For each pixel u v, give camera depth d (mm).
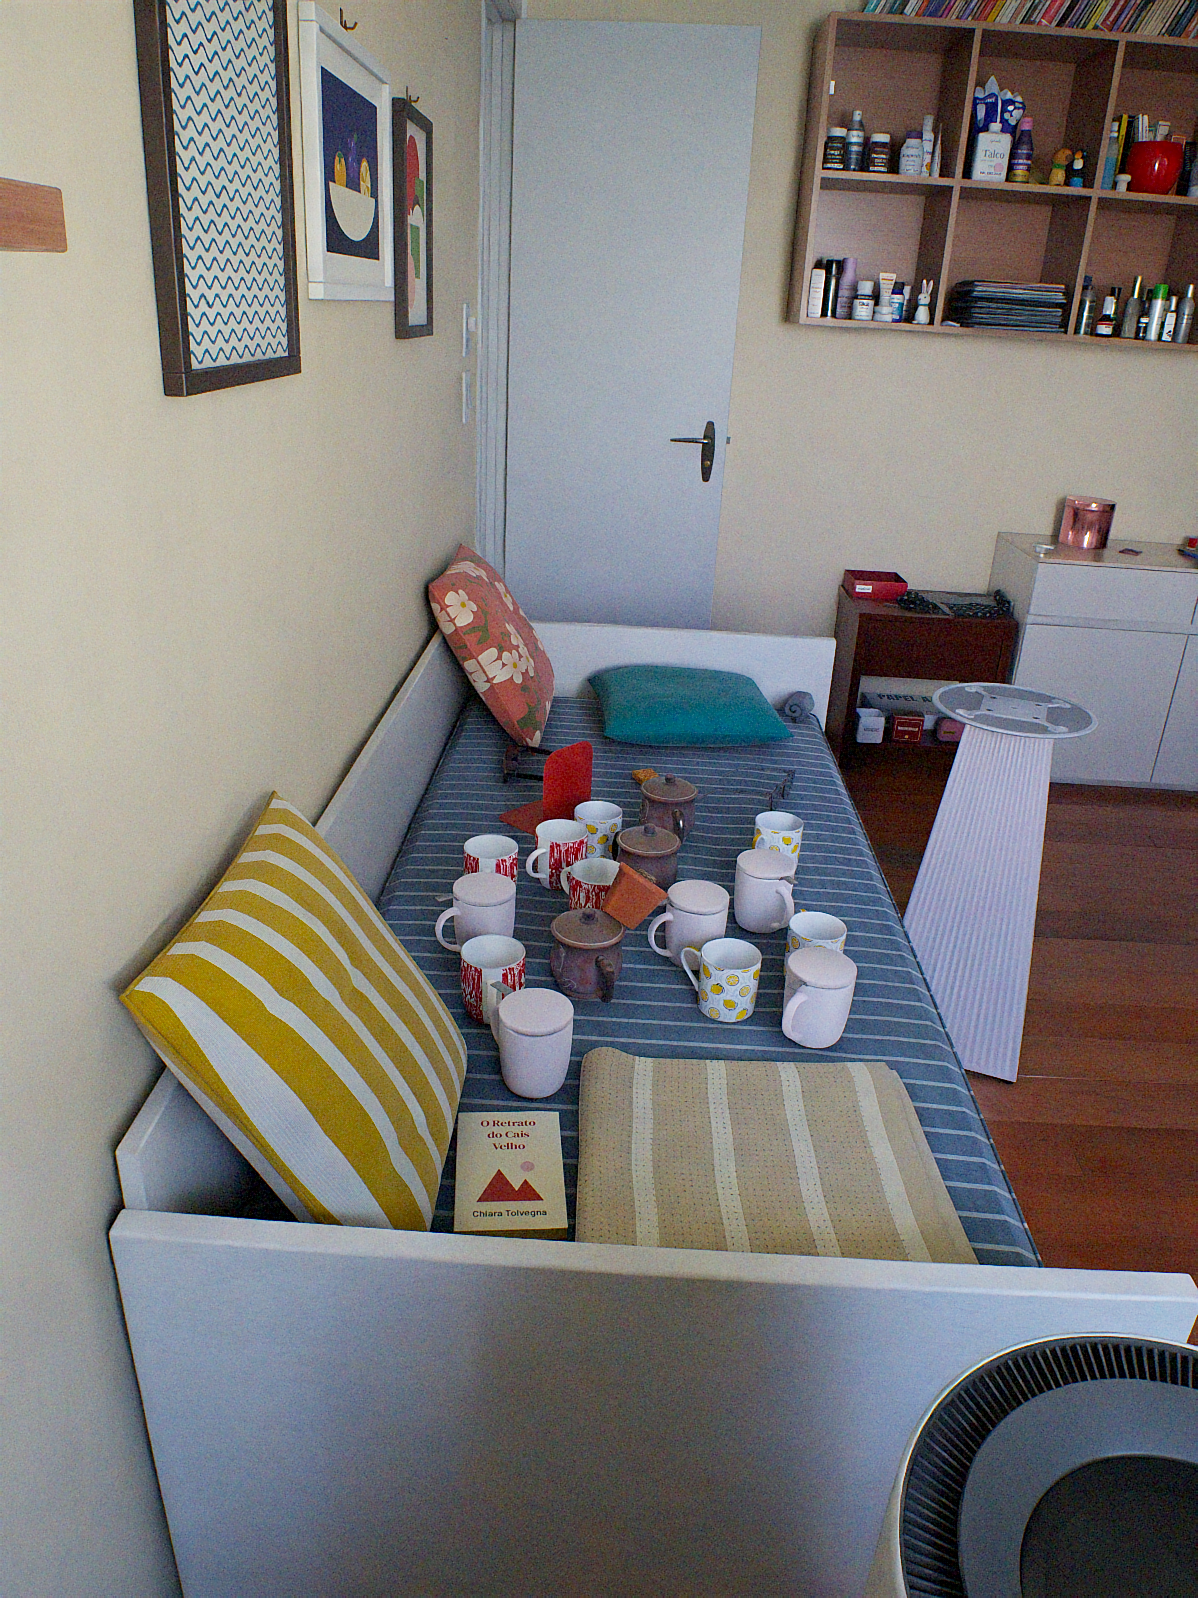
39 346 752
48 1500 851
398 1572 1071
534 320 3430
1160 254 3349
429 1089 1147
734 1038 1457
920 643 3493
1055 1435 454
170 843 1043
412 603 2170
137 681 949
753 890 1668
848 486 3674
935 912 2158
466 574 2321
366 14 1529
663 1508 1014
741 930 1714
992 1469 434
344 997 1073
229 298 1068
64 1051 853
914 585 3798
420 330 1965
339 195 1424
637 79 3133
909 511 3699
